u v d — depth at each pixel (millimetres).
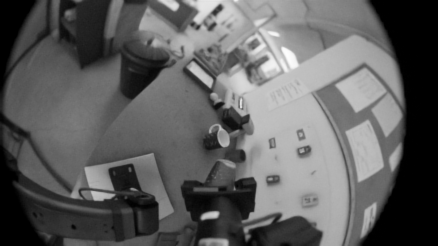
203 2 2458
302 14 727
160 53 732
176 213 263
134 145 277
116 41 918
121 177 193
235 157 476
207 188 142
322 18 386
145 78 851
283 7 1050
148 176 255
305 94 420
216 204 110
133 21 880
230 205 107
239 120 628
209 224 79
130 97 1067
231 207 104
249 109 763
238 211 102
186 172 358
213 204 111
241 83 4361
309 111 364
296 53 2214
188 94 522
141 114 327
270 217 62
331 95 268
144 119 329
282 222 58
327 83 300
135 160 249
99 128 759
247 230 81
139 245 129
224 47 2906
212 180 226
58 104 431
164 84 441
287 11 1052
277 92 616
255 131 595
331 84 278
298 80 503
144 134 312
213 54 1119
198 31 3698
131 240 127
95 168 164
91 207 54
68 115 522
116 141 243
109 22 567
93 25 442
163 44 775
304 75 476
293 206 201
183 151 386
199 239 62
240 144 626
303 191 209
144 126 321
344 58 198
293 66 3751
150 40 639
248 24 2145
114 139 241
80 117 628
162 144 342
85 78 726
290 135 388
